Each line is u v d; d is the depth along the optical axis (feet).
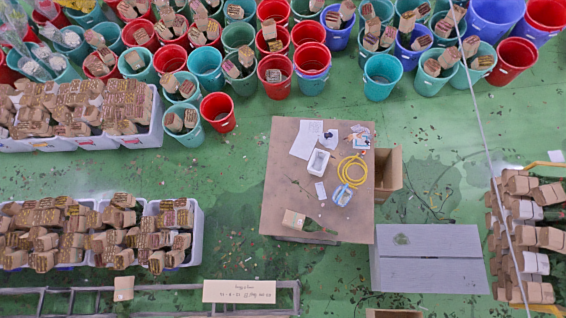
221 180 14.749
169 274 13.545
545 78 15.330
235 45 16.657
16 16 15.567
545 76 15.364
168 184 14.858
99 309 13.279
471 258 10.715
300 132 12.525
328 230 11.010
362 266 13.138
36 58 16.896
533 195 10.803
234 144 15.295
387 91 14.701
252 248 13.662
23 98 14.337
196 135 14.189
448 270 10.568
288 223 11.043
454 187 13.937
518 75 14.601
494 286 11.835
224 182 14.707
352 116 15.360
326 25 16.376
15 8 17.672
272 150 12.360
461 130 14.764
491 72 14.927
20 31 16.308
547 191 10.419
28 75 16.133
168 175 15.003
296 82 16.180
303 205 11.583
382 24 15.250
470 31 15.007
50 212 12.541
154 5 18.458
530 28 14.207
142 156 15.410
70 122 14.094
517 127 14.633
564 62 15.536
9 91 14.579
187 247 12.252
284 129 12.616
